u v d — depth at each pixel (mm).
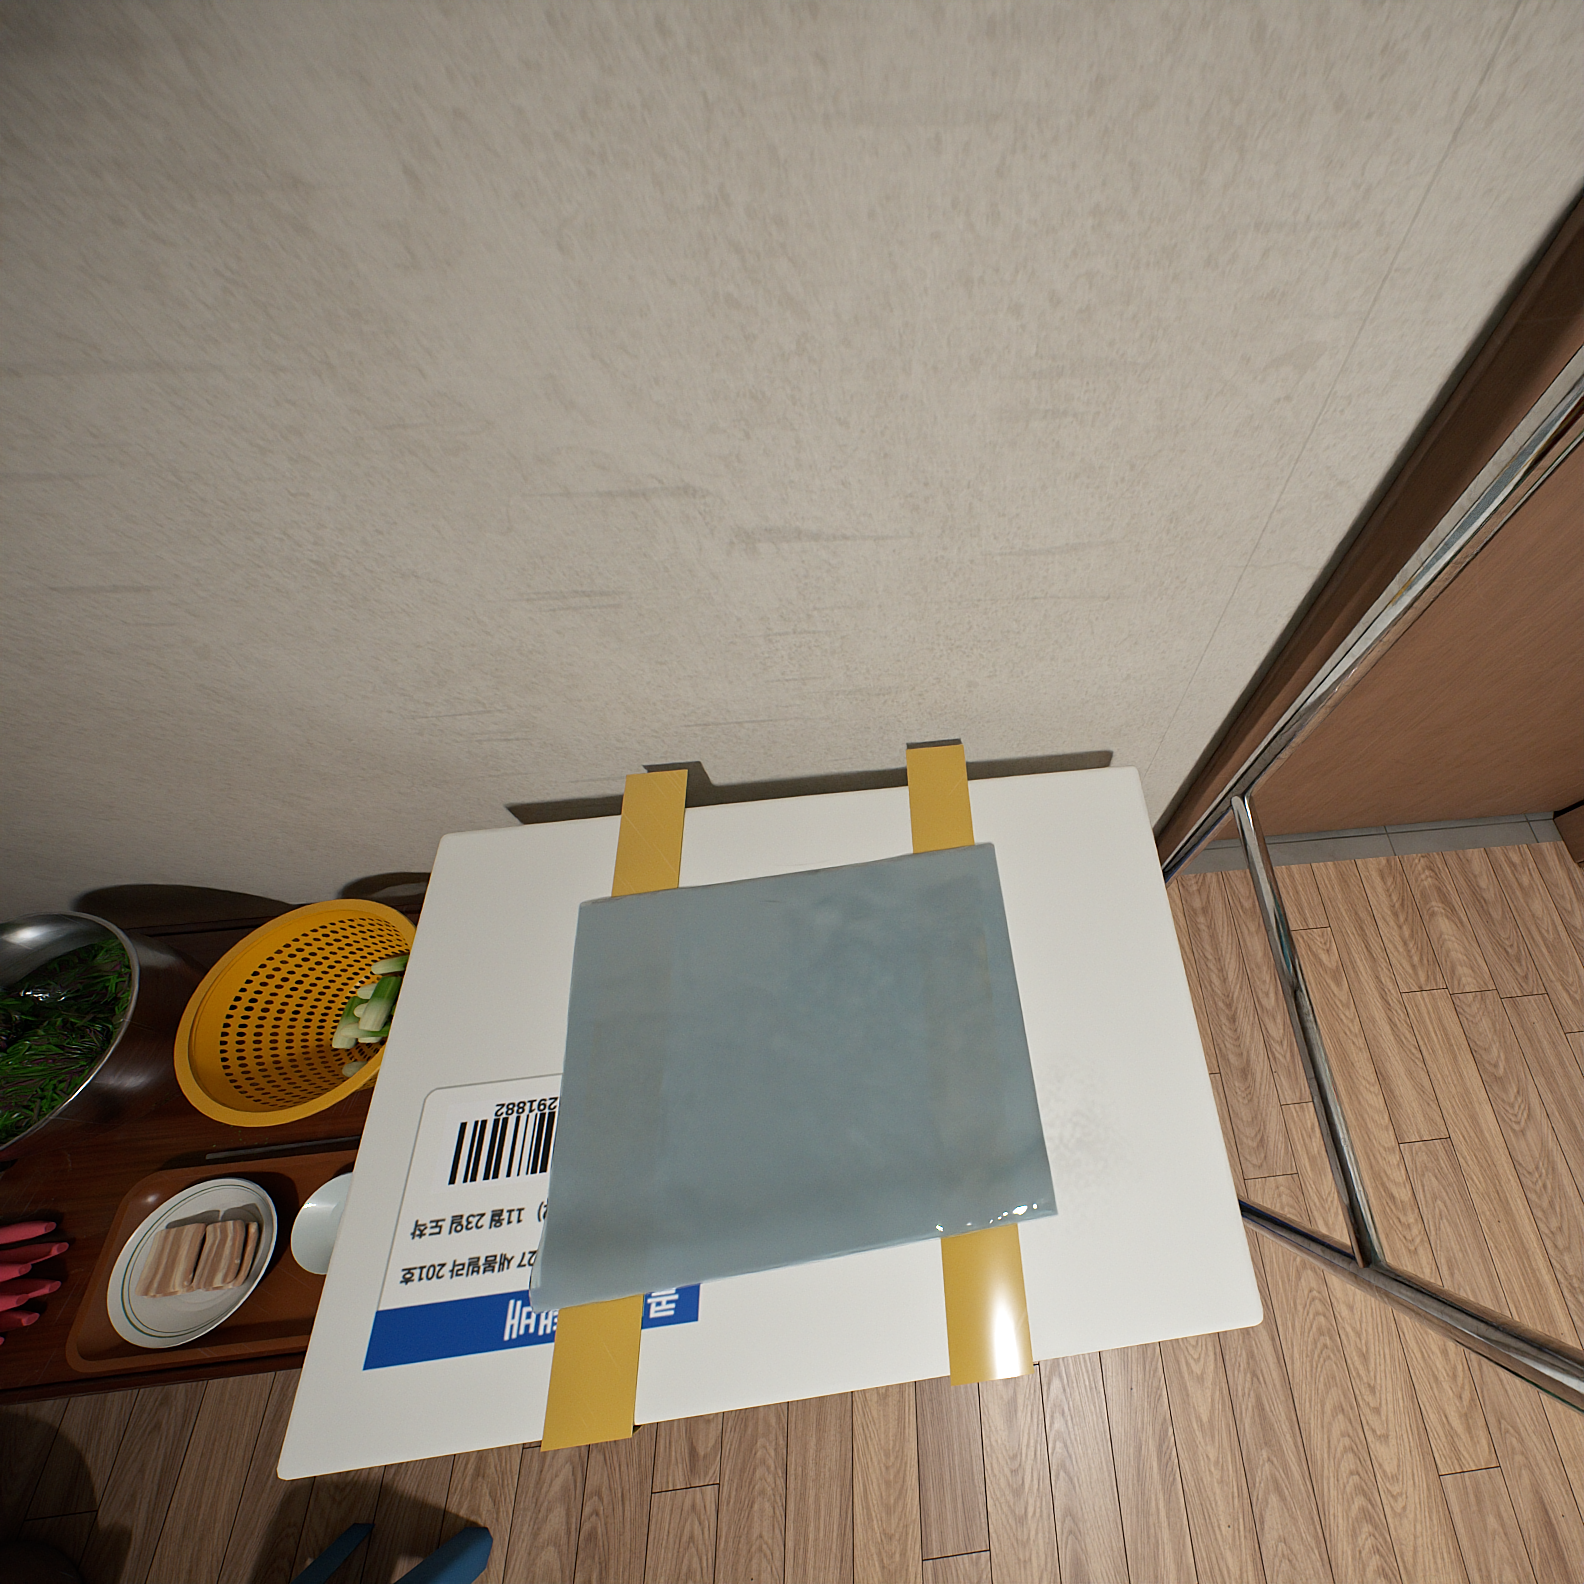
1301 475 252
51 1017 421
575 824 368
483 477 219
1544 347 205
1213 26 140
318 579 251
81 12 123
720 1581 614
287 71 133
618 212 158
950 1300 280
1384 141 160
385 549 241
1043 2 134
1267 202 170
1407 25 142
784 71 140
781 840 366
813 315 184
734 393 201
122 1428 648
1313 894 907
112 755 343
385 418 198
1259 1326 704
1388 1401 680
